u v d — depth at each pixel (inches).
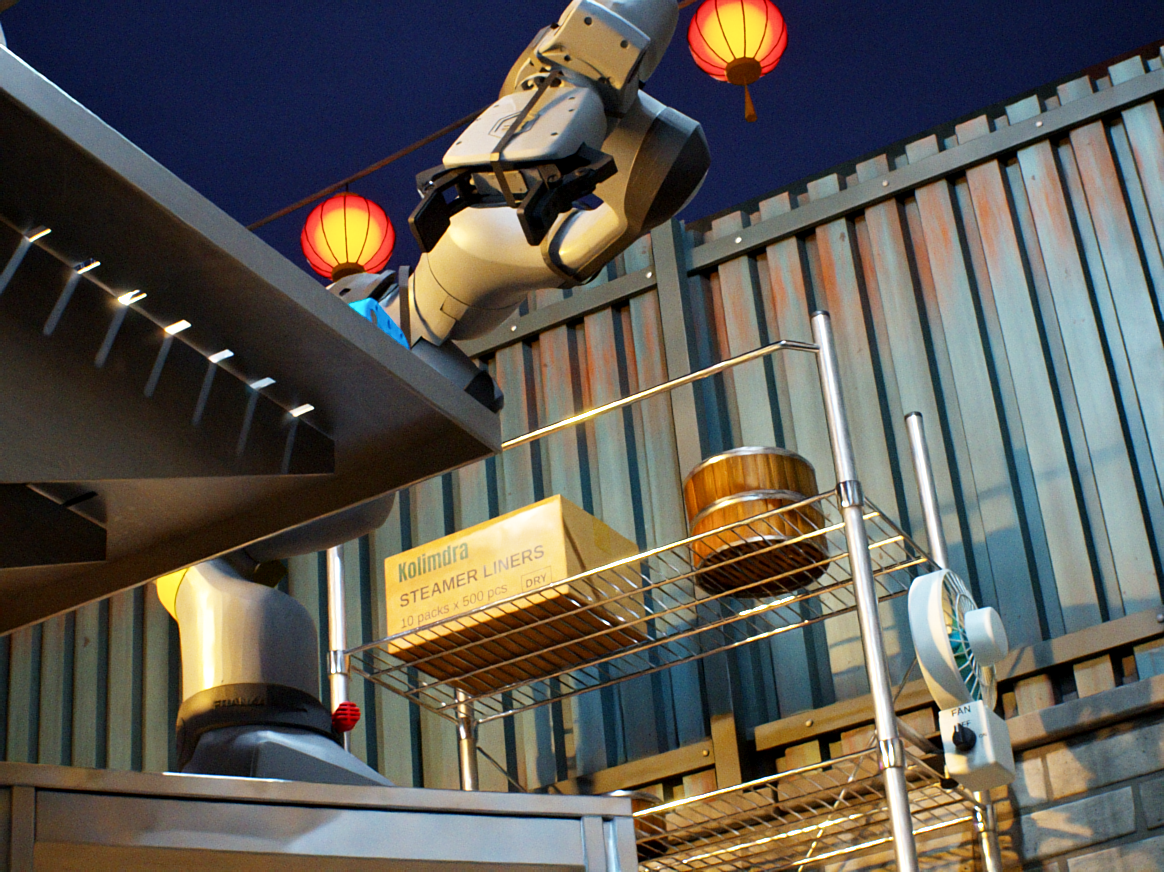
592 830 55.72
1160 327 114.13
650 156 65.04
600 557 109.66
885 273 125.30
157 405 46.53
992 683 98.23
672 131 65.32
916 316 122.86
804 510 103.39
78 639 149.96
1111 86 122.98
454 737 128.21
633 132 65.11
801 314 127.40
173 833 51.60
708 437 126.42
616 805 56.36
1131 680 107.30
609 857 55.79
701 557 102.55
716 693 117.04
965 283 121.95
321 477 54.98
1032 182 122.27
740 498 103.09
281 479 54.90
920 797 103.04
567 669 113.56
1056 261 119.19
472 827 54.62
